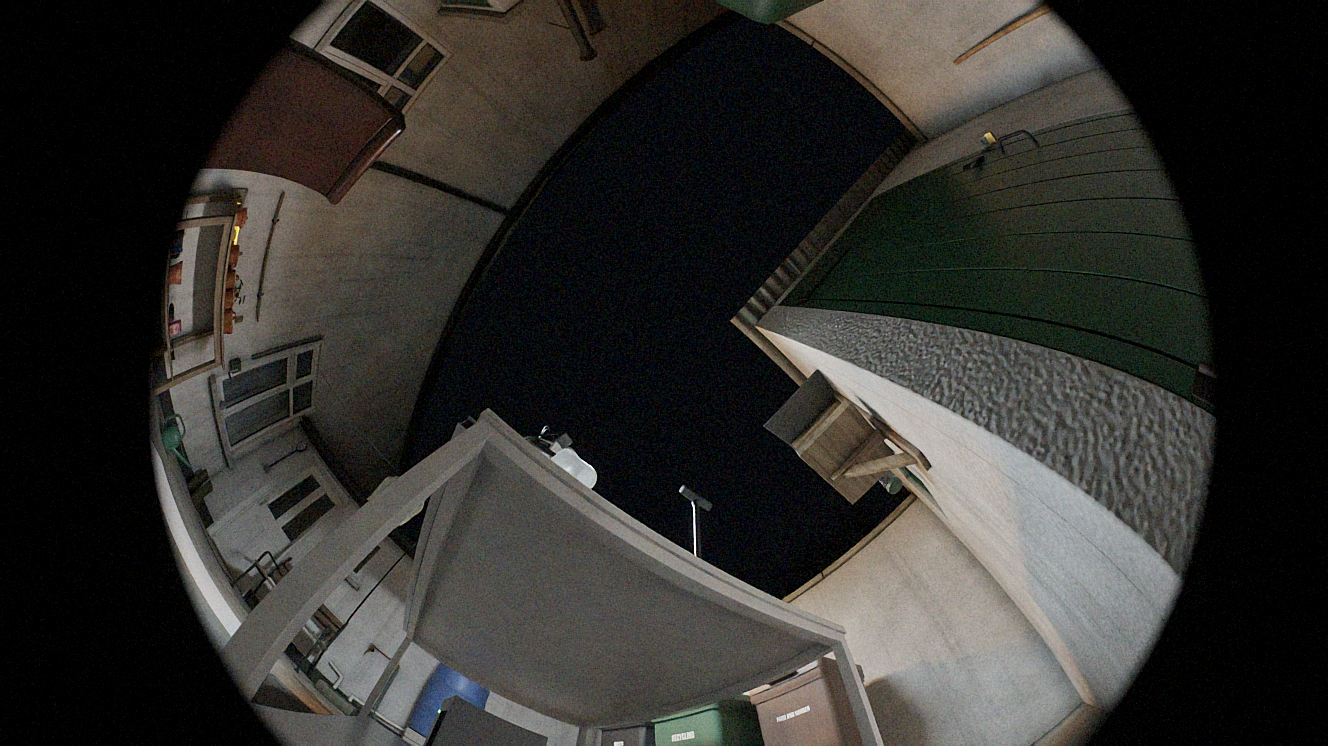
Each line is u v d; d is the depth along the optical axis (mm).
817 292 1161
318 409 2277
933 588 1218
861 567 1778
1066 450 151
